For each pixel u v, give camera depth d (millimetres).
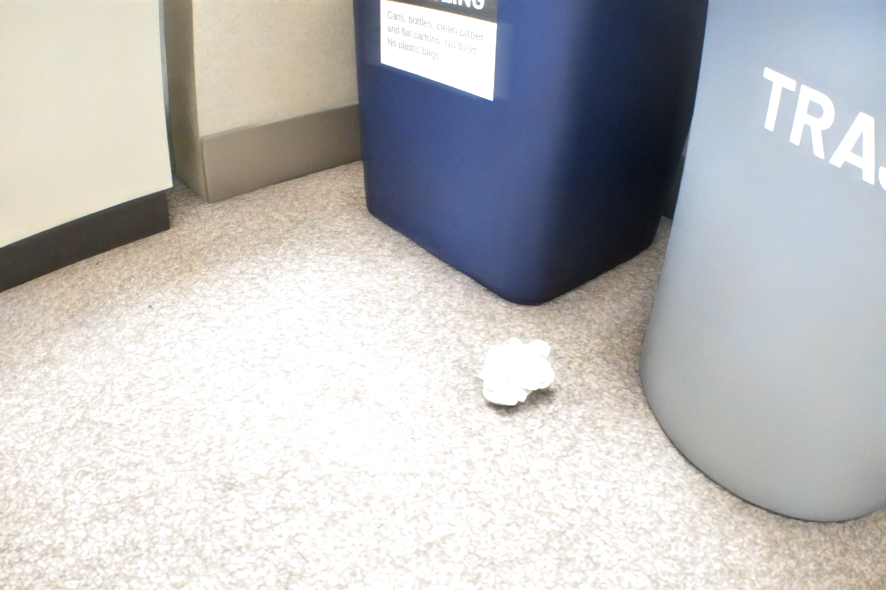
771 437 358
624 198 581
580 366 514
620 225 605
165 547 340
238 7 623
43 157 517
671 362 434
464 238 592
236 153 707
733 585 335
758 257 331
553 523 382
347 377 487
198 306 549
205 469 397
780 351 334
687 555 358
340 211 715
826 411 324
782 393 341
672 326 432
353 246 651
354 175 800
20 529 326
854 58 235
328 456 419
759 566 346
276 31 672
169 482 384
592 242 582
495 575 348
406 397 473
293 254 632
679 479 413
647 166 581
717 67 341
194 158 710
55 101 499
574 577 347
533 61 442
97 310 532
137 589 311
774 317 331
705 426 403
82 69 504
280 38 680
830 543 355
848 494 348
